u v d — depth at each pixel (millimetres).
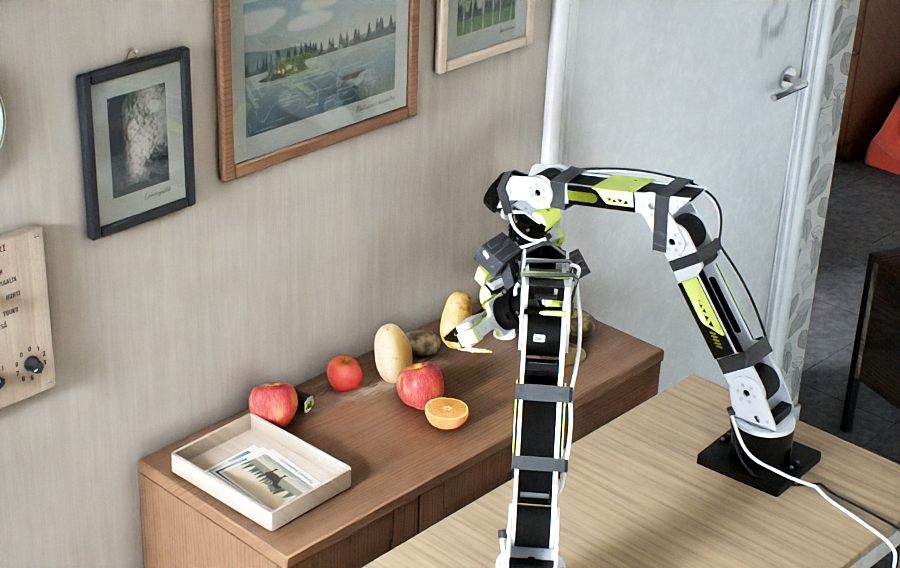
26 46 2204
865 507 2534
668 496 2550
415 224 2902
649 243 3470
